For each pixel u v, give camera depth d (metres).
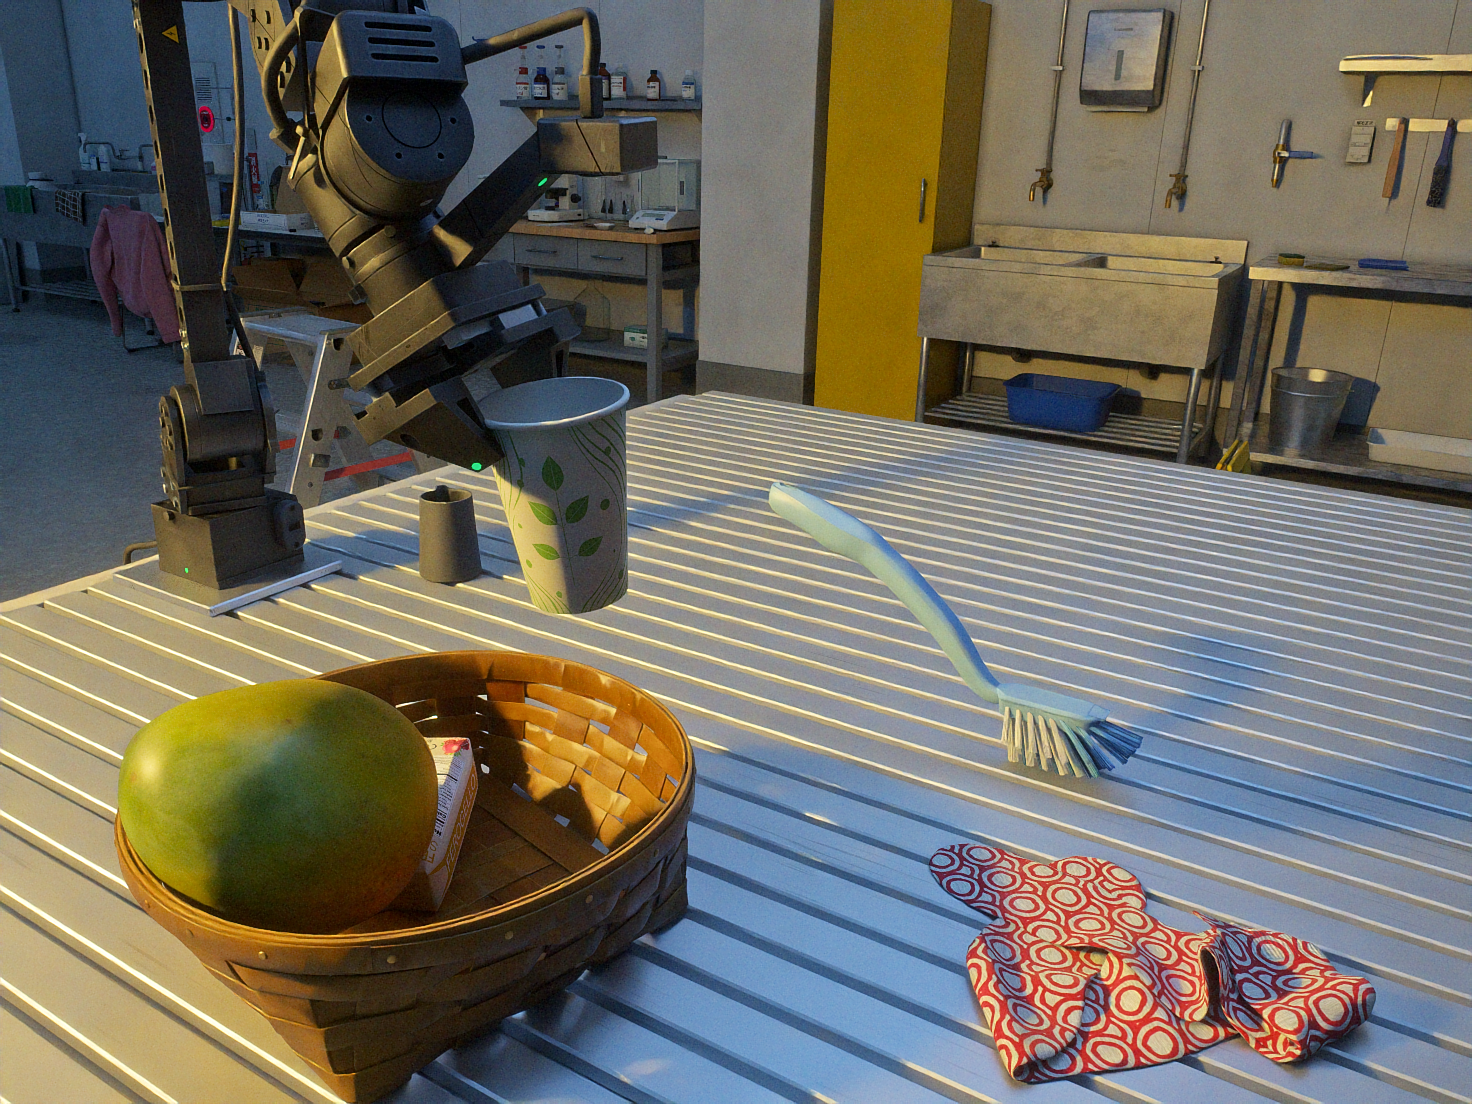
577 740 0.735
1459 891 0.682
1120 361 4.979
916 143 4.696
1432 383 4.408
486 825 0.721
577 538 0.584
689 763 0.621
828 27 4.839
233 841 0.498
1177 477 1.512
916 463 1.543
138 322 7.558
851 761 0.815
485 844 0.702
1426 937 0.642
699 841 0.712
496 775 0.773
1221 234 4.636
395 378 0.561
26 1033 0.550
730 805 0.751
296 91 0.552
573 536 0.583
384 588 1.098
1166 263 4.698
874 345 5.043
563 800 0.730
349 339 0.558
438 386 0.537
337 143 0.507
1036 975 0.595
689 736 0.836
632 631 1.007
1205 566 1.195
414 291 0.541
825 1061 0.546
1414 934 0.644
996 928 0.634
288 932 0.532
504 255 5.729
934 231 4.775
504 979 0.523
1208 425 4.820
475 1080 0.530
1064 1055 0.549
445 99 0.515
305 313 3.302
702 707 0.878
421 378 0.570
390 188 0.510
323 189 0.550
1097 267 4.359
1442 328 4.341
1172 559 1.221
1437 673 0.969
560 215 5.741
